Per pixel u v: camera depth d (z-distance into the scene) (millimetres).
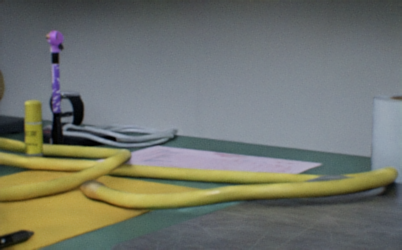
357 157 1166
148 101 1448
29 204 899
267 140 1331
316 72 1270
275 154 1185
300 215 752
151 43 1429
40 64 1573
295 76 1290
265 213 758
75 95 1409
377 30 1210
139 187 978
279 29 1294
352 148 1254
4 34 1614
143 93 1452
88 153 1144
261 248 655
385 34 1204
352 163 1125
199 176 1007
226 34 1347
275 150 1215
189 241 673
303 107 1289
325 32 1254
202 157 1160
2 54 1624
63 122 1450
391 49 1202
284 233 696
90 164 1047
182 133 1418
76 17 1511
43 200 916
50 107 1444
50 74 1563
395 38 1197
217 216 747
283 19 1288
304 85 1284
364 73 1229
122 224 829
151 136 1261
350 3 1227
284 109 1308
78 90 1531
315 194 798
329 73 1259
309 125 1288
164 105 1431
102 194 893
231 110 1360
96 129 1268
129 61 1459
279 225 719
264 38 1310
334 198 814
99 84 1502
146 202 841
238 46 1338
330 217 745
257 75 1326
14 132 1340
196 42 1379
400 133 996
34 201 912
